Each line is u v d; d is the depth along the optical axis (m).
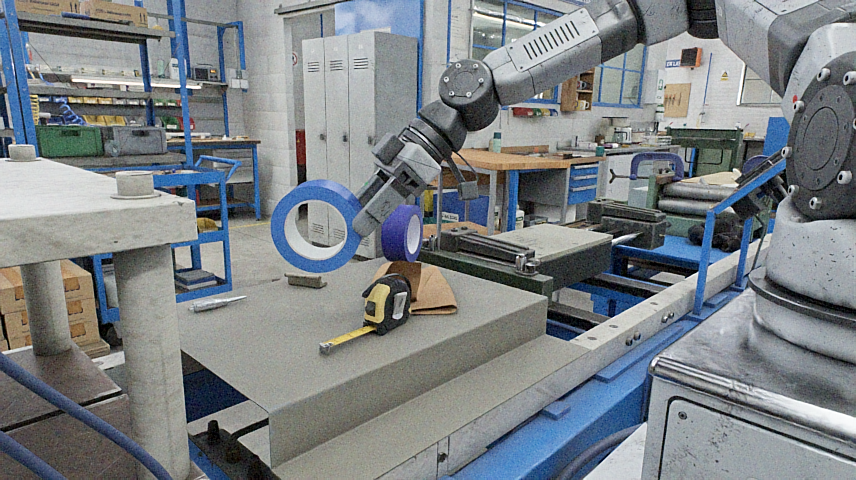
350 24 4.887
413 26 4.369
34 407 0.603
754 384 0.326
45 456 0.520
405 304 0.774
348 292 0.917
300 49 6.946
